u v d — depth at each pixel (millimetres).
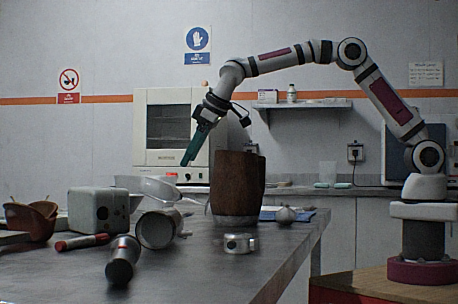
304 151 3785
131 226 1342
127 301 585
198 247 1001
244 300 598
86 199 1130
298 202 3140
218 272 761
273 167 3830
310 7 3808
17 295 596
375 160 3676
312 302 1375
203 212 1800
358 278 1372
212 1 3969
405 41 3656
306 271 3116
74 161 4171
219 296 616
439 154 1323
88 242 981
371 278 1370
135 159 3473
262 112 3860
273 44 3858
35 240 1014
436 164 1323
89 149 4146
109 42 4139
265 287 690
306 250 1174
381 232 3031
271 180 3764
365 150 3694
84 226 1141
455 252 2937
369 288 1253
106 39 4146
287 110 3800
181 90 3420
